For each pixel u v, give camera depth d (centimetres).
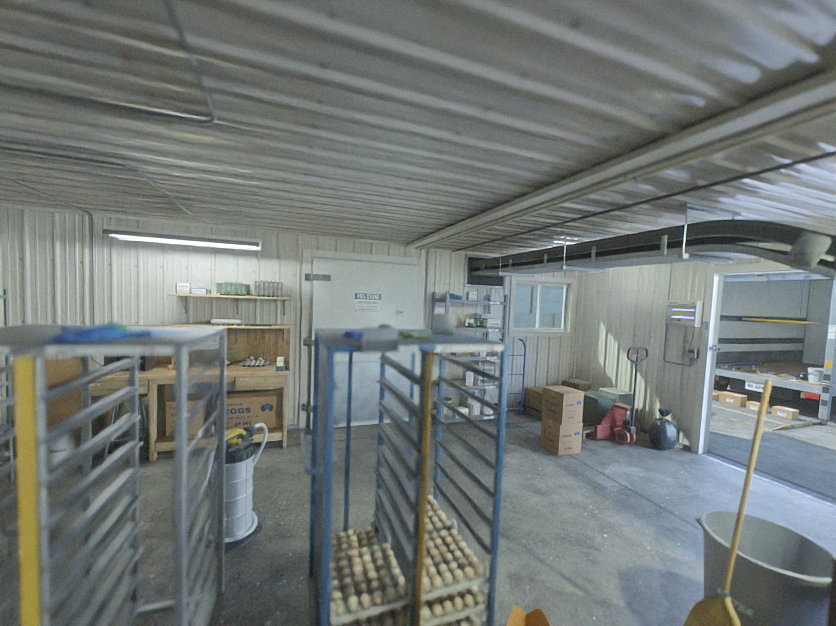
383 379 189.5
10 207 335.4
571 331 586.7
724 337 737.4
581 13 91.1
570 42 99.0
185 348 109.5
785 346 817.5
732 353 750.1
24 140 187.8
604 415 470.8
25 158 212.5
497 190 238.5
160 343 110.1
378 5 91.4
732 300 738.1
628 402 484.3
